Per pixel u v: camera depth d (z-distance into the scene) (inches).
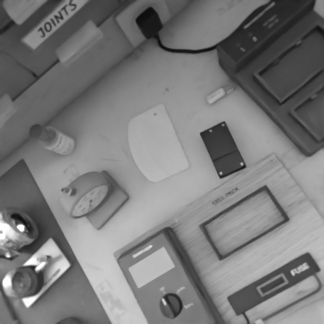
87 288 21.42
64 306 21.70
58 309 21.79
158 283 18.10
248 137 19.99
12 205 24.27
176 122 21.55
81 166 23.15
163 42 22.82
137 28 21.21
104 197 21.26
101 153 22.84
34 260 22.50
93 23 15.26
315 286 17.03
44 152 24.29
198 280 18.24
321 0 20.02
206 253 18.95
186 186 20.64
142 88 22.72
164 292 17.92
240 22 21.36
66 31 16.50
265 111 19.29
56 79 21.36
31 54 16.94
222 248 18.73
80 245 22.17
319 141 17.16
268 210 18.33
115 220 21.70
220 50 18.90
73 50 15.32
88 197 19.60
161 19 21.80
